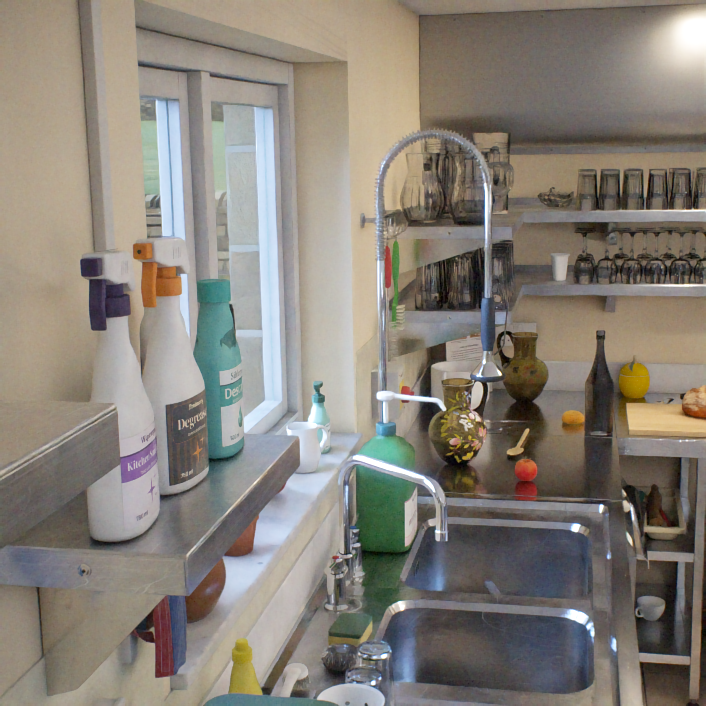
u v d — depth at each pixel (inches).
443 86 148.69
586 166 157.03
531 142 149.96
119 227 53.66
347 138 105.51
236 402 52.42
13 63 43.51
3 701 43.47
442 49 147.84
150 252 44.97
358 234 110.75
